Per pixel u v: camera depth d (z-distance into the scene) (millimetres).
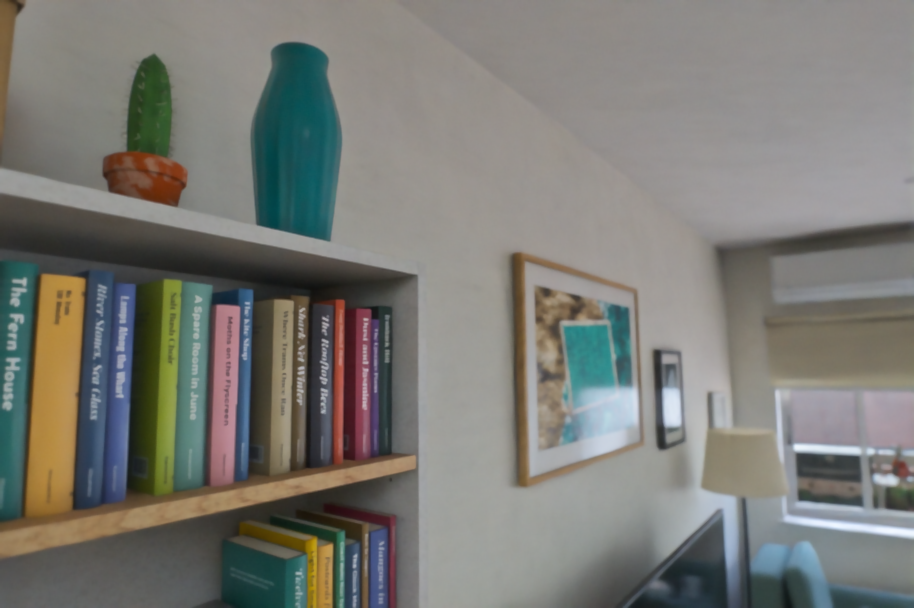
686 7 1199
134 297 501
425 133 1224
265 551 628
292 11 950
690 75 1484
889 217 2923
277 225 701
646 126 1801
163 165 562
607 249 2045
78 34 676
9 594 552
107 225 486
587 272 1880
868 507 3269
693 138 1897
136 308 550
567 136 1835
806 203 2664
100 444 461
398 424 758
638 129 1824
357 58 1070
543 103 1640
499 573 1324
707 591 1959
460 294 1283
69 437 445
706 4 1189
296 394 631
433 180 1234
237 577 648
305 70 735
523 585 1407
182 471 520
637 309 2156
